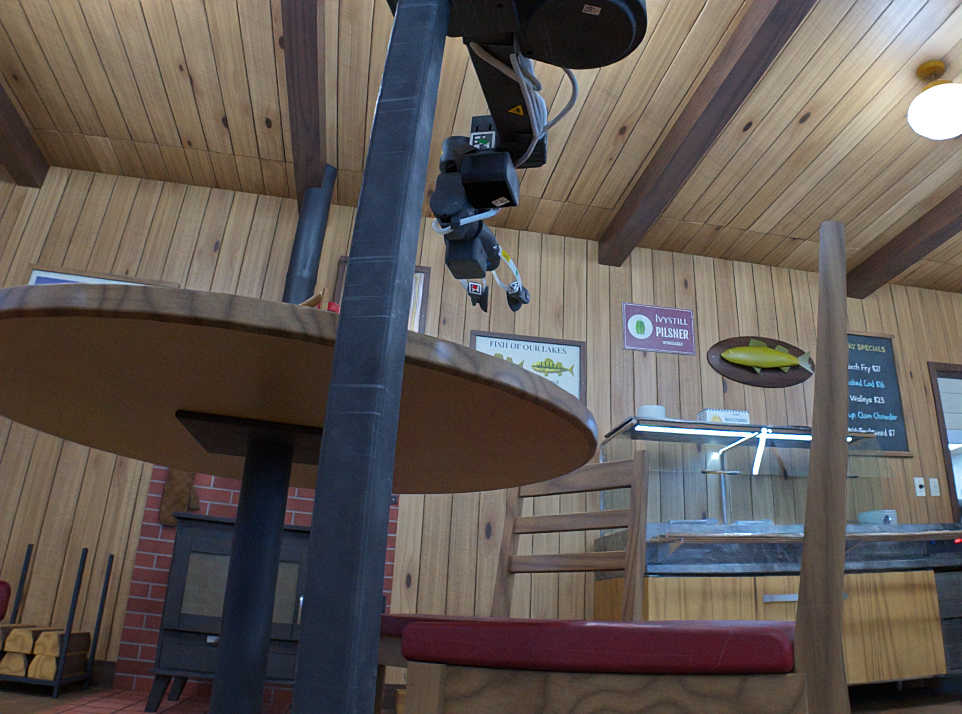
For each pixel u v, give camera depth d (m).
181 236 3.939
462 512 3.679
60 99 3.366
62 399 0.994
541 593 3.588
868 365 4.724
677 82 3.284
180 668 2.482
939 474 4.500
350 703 0.360
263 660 0.975
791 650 0.588
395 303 0.476
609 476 1.744
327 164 3.894
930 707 3.008
